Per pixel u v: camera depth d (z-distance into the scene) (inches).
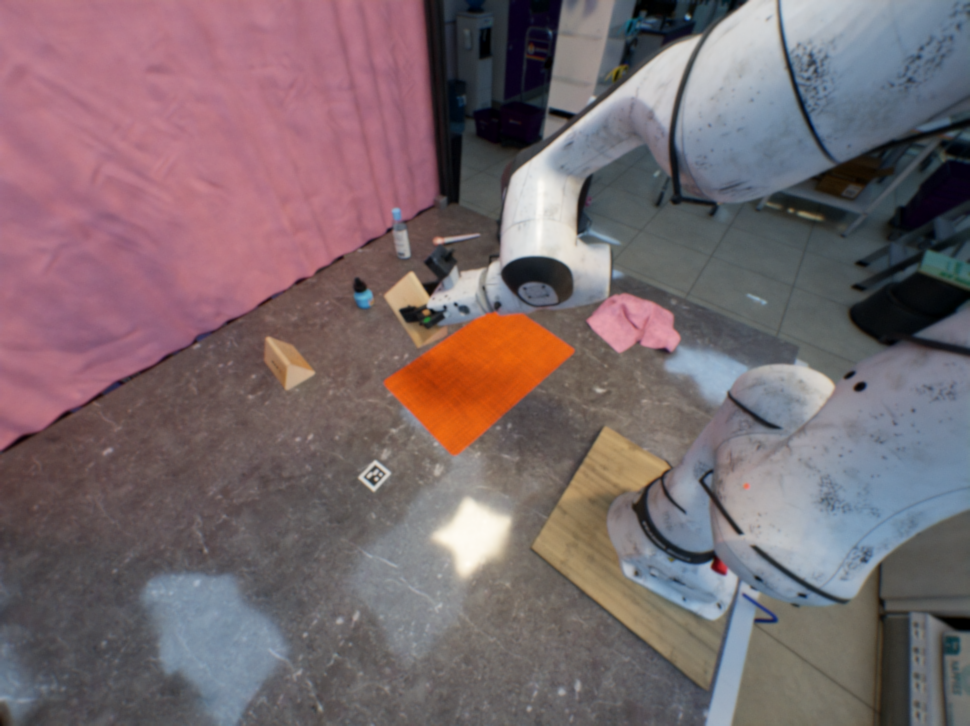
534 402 30.99
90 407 29.73
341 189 38.91
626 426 29.68
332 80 32.77
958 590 42.85
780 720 43.36
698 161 8.53
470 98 170.38
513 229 15.26
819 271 101.89
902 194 133.92
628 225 115.59
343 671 19.60
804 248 109.26
